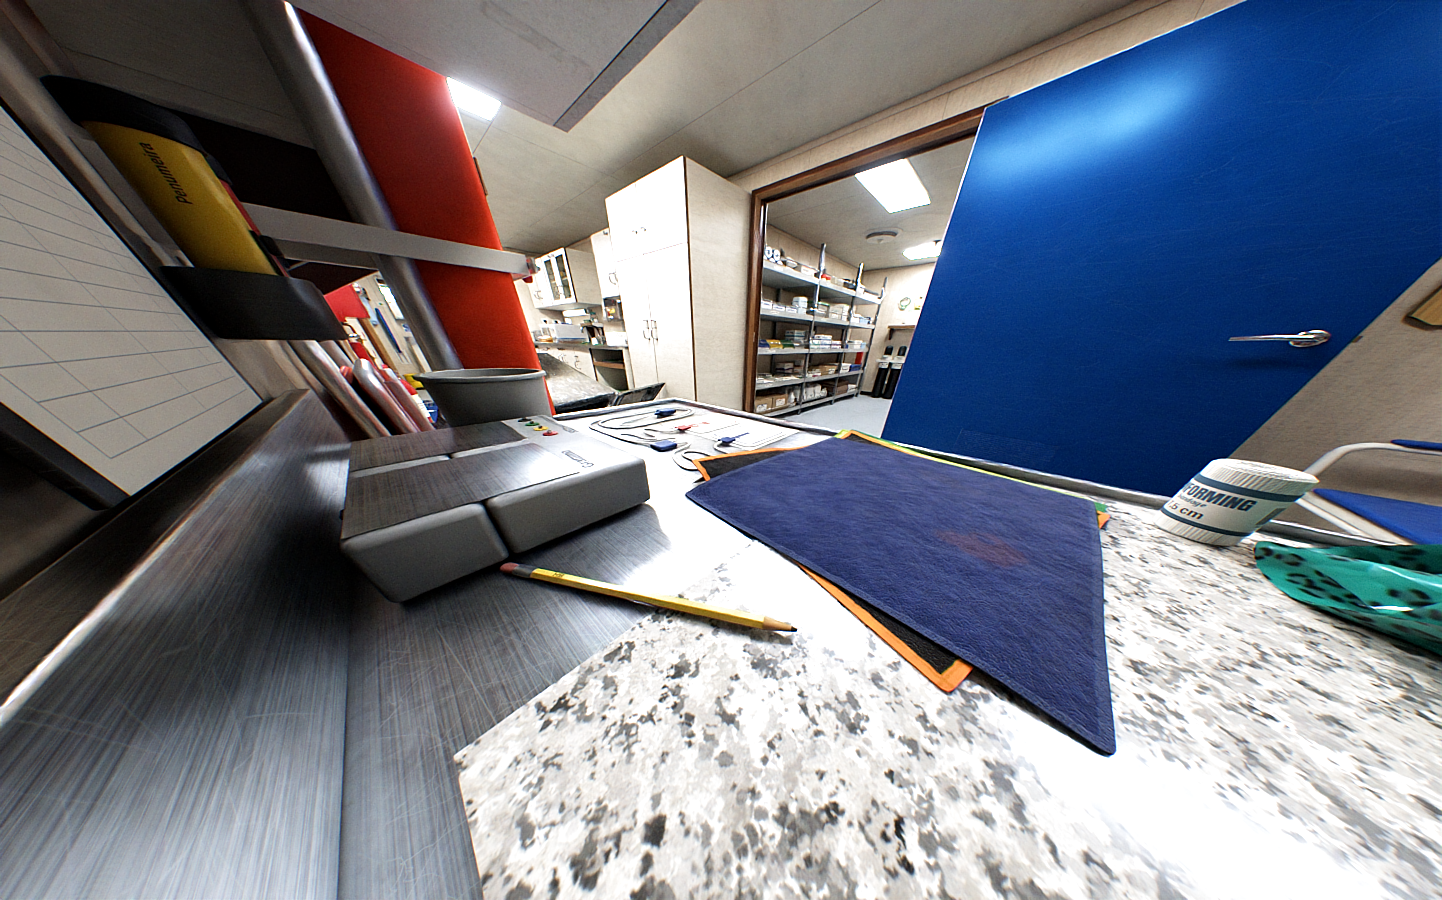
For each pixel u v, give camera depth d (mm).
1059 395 1160
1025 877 78
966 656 128
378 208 329
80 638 58
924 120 1215
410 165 338
